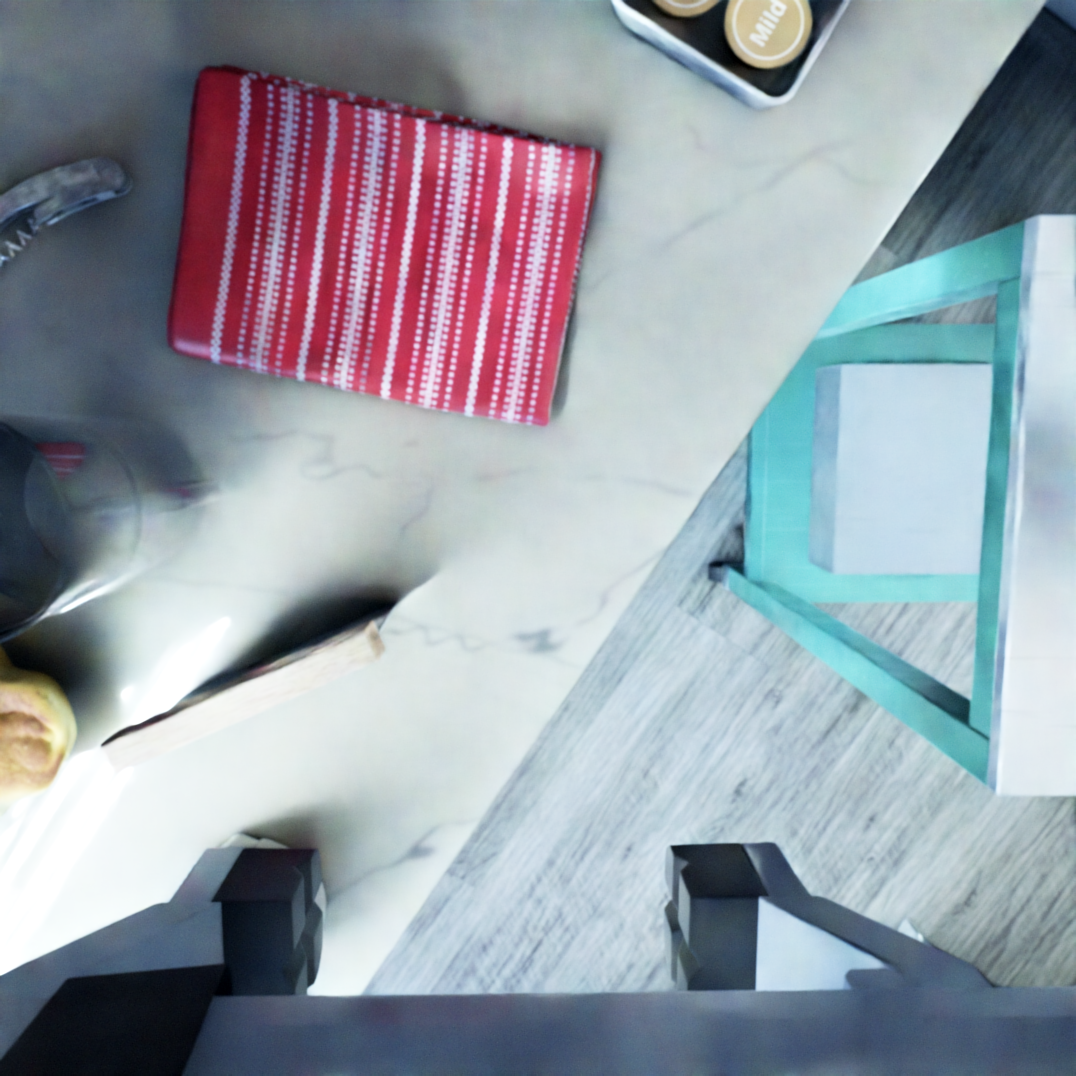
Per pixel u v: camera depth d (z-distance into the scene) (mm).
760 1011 75
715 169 564
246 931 111
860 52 556
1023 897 1595
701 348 578
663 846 1572
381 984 1597
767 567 1289
